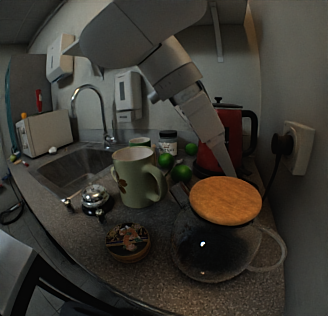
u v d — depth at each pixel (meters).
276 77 0.281
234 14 0.307
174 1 0.072
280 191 0.255
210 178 0.184
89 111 0.845
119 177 0.288
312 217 0.112
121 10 0.077
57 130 0.775
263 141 0.445
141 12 0.078
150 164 0.284
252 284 0.111
